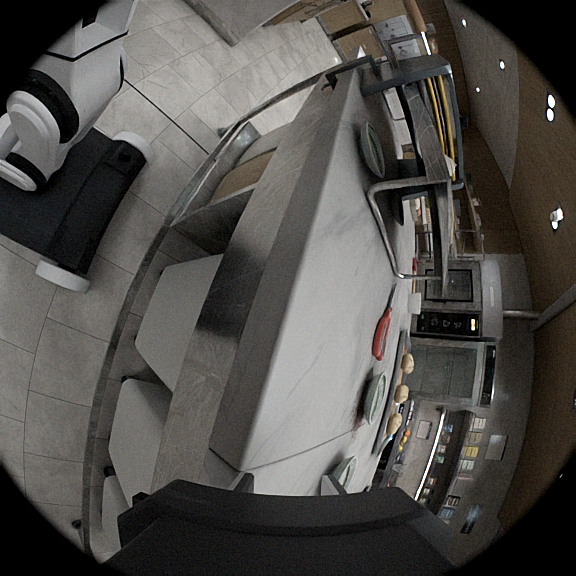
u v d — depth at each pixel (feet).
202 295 1.632
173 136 2.742
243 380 0.469
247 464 0.379
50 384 1.513
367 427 1.222
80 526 1.036
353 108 0.924
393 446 5.091
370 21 6.952
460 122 1.180
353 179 0.825
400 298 1.837
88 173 1.534
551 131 2.305
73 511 1.124
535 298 5.158
